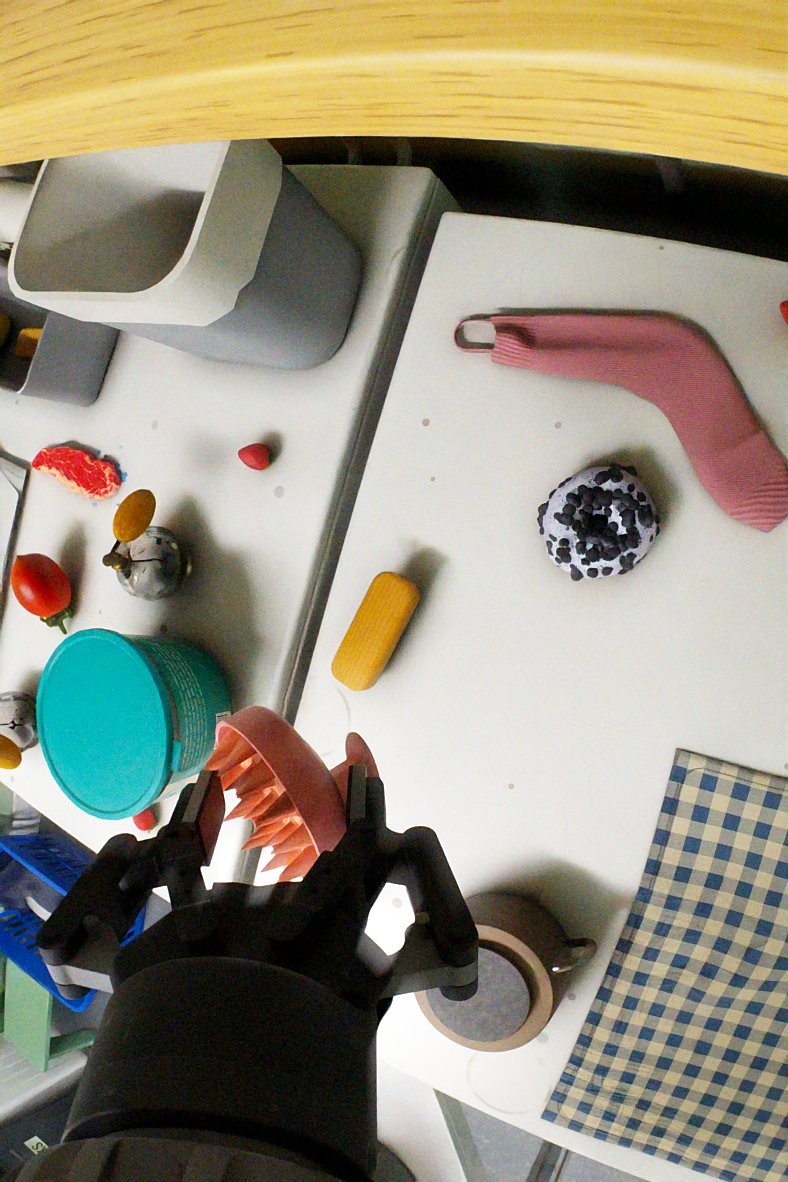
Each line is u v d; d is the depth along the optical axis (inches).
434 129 4.52
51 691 23.16
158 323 18.94
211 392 25.86
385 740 22.89
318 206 20.33
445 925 7.94
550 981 18.12
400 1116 29.56
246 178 16.62
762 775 18.37
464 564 22.05
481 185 32.89
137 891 9.48
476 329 22.10
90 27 4.95
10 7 5.60
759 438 18.25
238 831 24.87
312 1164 4.95
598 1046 19.69
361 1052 6.25
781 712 18.32
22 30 5.43
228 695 24.56
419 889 8.54
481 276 22.08
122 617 27.24
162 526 26.54
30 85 5.22
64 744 22.87
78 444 28.65
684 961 18.91
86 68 4.90
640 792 19.75
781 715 18.32
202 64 4.35
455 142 29.23
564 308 21.01
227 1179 4.02
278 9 4.12
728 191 26.17
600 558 19.32
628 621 20.08
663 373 19.59
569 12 3.32
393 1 3.76
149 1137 4.70
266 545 24.63
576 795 20.47
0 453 30.92
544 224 21.31
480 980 18.56
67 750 22.80
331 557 24.99
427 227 23.80
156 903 76.25
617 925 19.80
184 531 26.10
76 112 5.20
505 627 21.49
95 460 28.00
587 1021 19.88
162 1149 4.21
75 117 5.31
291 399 24.45
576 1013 20.11
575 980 20.19
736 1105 17.90
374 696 23.09
